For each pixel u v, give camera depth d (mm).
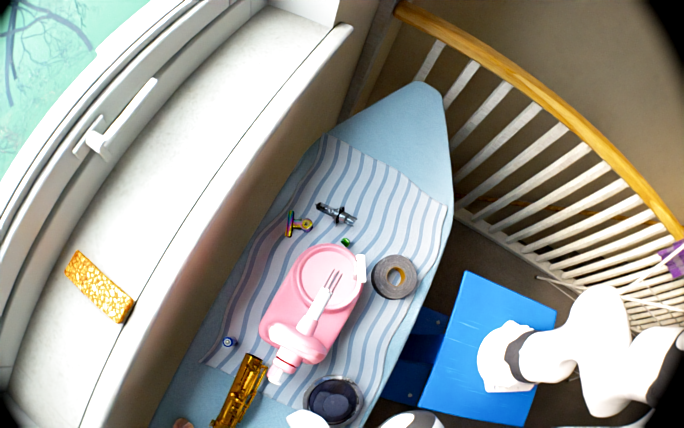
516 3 1357
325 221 712
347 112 1423
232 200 631
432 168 805
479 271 1698
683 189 1457
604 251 1316
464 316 725
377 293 680
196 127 494
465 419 1409
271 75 550
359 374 617
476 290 751
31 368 314
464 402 653
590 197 1137
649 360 238
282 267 665
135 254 415
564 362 461
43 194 318
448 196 787
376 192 755
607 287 404
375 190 756
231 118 509
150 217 436
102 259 402
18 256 298
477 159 1322
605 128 1638
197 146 484
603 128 1650
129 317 387
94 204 424
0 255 264
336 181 747
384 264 677
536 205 1361
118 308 373
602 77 1381
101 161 408
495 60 879
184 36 450
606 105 1506
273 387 581
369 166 774
